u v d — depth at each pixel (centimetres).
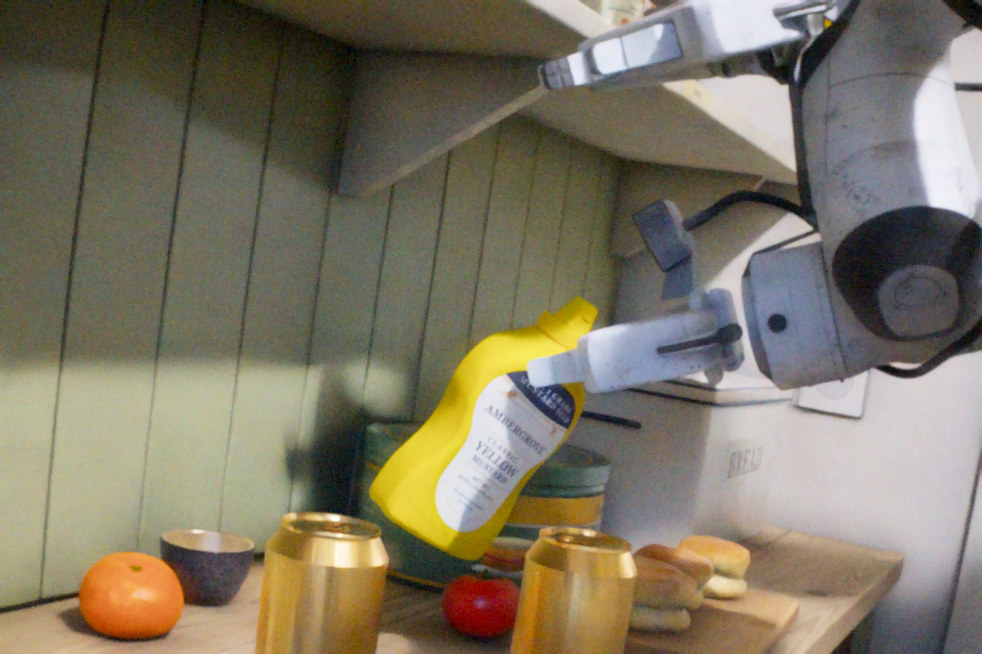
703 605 107.9
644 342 74.4
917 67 69.2
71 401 86.0
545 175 145.8
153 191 88.8
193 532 96.2
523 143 139.1
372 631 69.2
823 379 79.4
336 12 91.3
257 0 89.9
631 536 131.4
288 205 103.5
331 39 103.6
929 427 157.1
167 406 95.3
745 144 131.2
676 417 128.1
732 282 167.0
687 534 129.0
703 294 82.7
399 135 106.1
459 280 132.6
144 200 88.2
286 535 67.8
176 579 84.3
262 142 98.6
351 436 119.9
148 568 83.0
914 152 66.6
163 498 97.1
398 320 123.2
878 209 66.1
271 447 108.7
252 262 101.1
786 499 166.3
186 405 97.4
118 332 88.8
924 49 68.6
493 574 106.0
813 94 72.1
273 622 67.9
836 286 75.7
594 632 73.7
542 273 150.5
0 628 80.3
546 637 74.0
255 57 95.4
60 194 80.8
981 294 70.7
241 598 96.4
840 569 142.8
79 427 87.2
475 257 134.7
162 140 88.4
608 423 131.4
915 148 66.7
